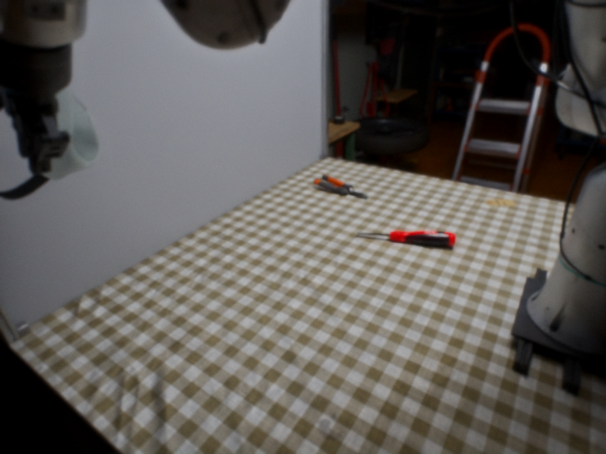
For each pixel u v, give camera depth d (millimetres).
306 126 1338
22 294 703
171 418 551
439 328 684
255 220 1062
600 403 547
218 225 1045
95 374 623
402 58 3331
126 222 844
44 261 720
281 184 1275
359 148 2470
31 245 694
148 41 777
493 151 2234
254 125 1111
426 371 605
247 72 1032
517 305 729
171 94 854
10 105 399
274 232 1001
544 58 2070
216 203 1064
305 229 1009
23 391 1305
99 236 799
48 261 726
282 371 615
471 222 1010
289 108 1230
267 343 668
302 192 1213
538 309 651
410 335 672
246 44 289
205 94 933
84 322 731
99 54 706
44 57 339
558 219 1007
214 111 971
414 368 611
